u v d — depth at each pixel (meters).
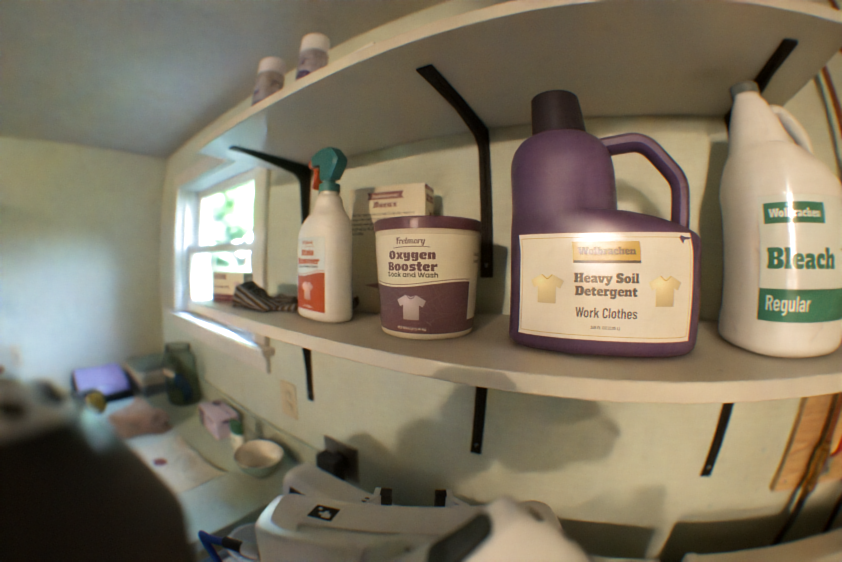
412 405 0.621
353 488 0.524
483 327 0.422
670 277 0.219
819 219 0.115
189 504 0.523
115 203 1.261
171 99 0.890
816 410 0.174
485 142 0.539
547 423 0.476
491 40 0.284
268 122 0.492
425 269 0.351
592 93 0.360
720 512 0.261
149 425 0.775
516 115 0.468
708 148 0.331
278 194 0.855
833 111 0.153
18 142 0.715
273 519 0.142
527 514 0.086
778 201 0.151
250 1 0.522
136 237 1.383
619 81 0.314
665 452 0.354
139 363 1.107
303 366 0.798
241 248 1.050
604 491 0.403
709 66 0.217
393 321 0.372
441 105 0.453
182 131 1.185
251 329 0.442
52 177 0.922
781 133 0.150
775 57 0.137
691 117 0.343
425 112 0.480
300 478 0.540
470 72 0.354
